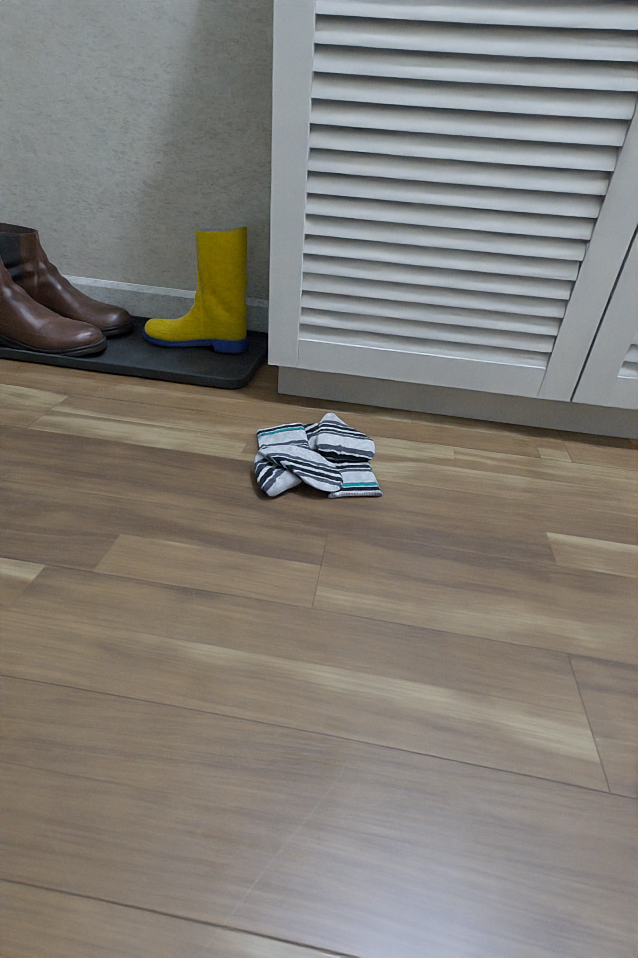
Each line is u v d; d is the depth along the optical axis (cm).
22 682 44.4
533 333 79.3
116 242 113.1
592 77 62.5
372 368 84.8
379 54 64.7
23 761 39.2
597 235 70.2
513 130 66.0
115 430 80.0
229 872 34.3
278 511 66.1
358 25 63.5
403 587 56.5
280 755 40.7
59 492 66.2
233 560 58.1
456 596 56.0
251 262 110.9
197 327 107.1
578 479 77.6
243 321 105.7
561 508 71.1
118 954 30.9
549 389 82.2
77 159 105.7
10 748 39.9
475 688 46.8
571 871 35.9
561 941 32.8
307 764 40.3
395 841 36.5
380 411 92.0
